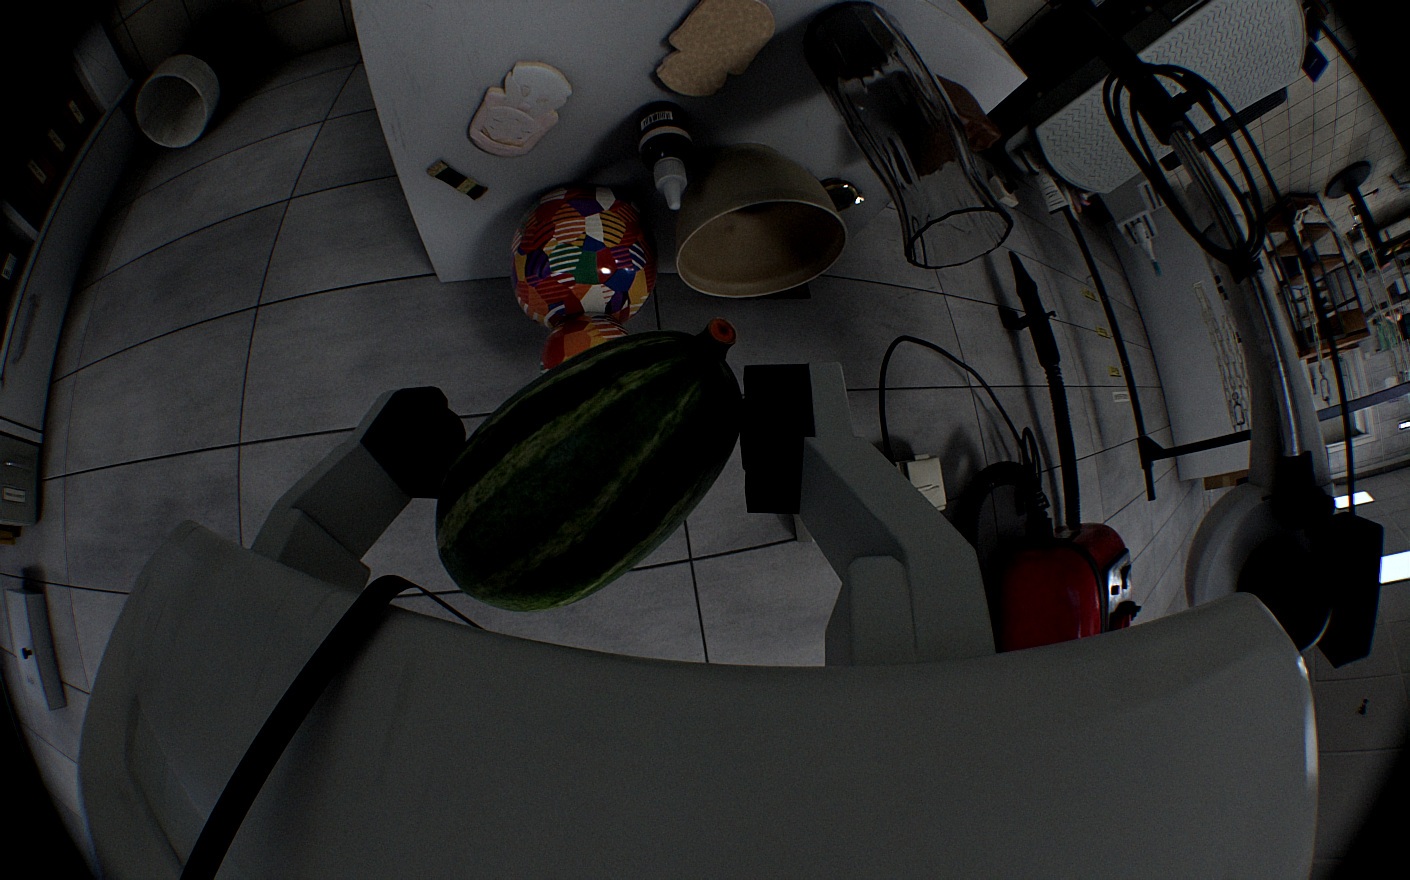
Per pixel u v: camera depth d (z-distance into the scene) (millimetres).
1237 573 210
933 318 744
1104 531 549
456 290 472
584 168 344
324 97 418
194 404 304
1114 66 222
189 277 305
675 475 61
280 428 362
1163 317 1329
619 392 58
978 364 770
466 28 168
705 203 315
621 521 61
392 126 222
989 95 266
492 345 478
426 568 408
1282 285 971
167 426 277
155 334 270
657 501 62
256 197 363
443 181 305
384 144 457
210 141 308
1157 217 1211
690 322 570
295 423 372
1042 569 537
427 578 406
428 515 420
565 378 62
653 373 59
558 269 331
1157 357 1403
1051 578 518
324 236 411
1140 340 1360
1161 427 1292
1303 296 1396
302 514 52
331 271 411
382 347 428
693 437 61
